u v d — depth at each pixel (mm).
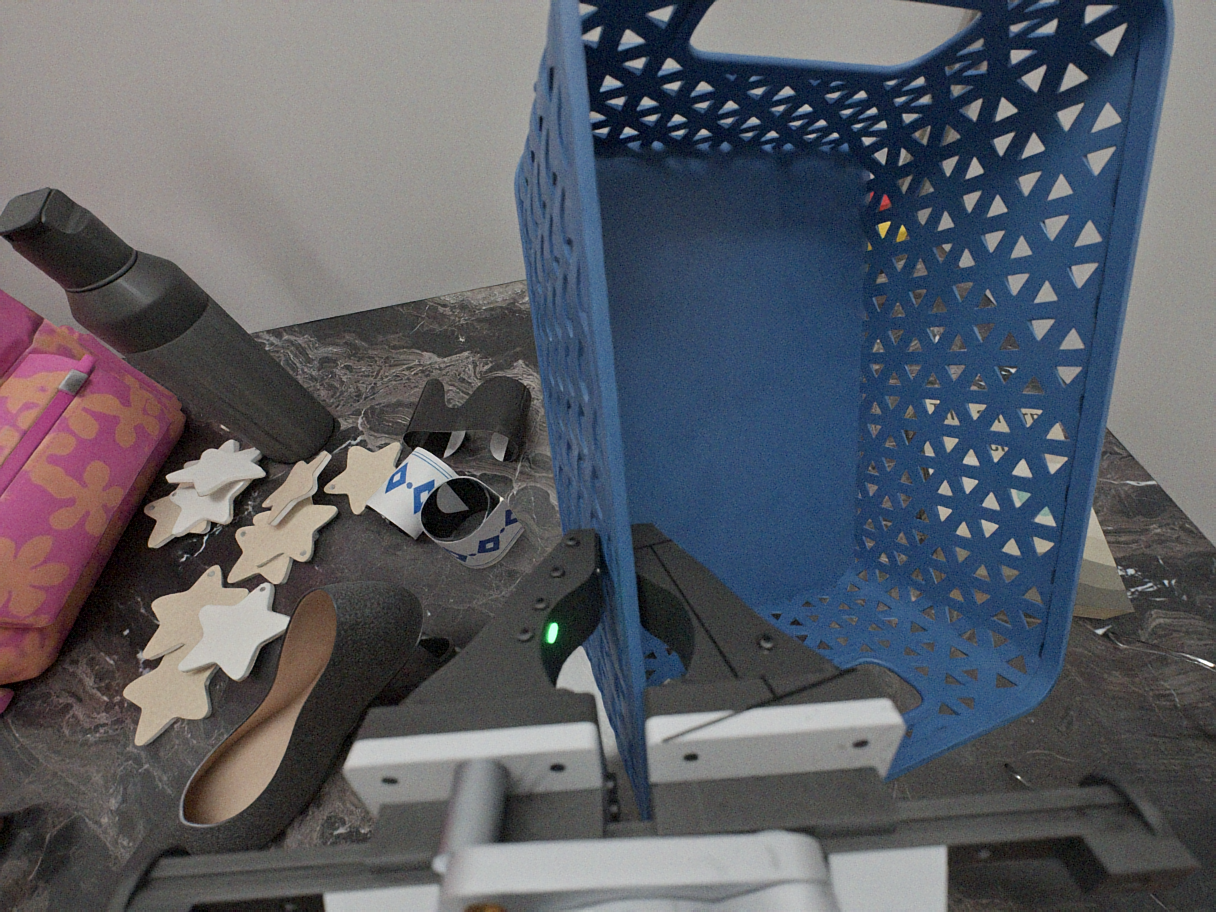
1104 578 315
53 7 333
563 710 82
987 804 80
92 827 322
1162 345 348
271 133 416
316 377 532
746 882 61
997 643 323
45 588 344
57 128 390
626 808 297
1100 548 325
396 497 378
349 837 304
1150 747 285
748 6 395
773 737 76
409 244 522
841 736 77
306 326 582
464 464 448
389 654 264
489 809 71
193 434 506
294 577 405
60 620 379
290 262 518
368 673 260
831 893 62
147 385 483
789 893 60
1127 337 370
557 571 127
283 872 80
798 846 65
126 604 408
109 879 306
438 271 556
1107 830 76
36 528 341
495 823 71
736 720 78
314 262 522
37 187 422
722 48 417
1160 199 333
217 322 359
